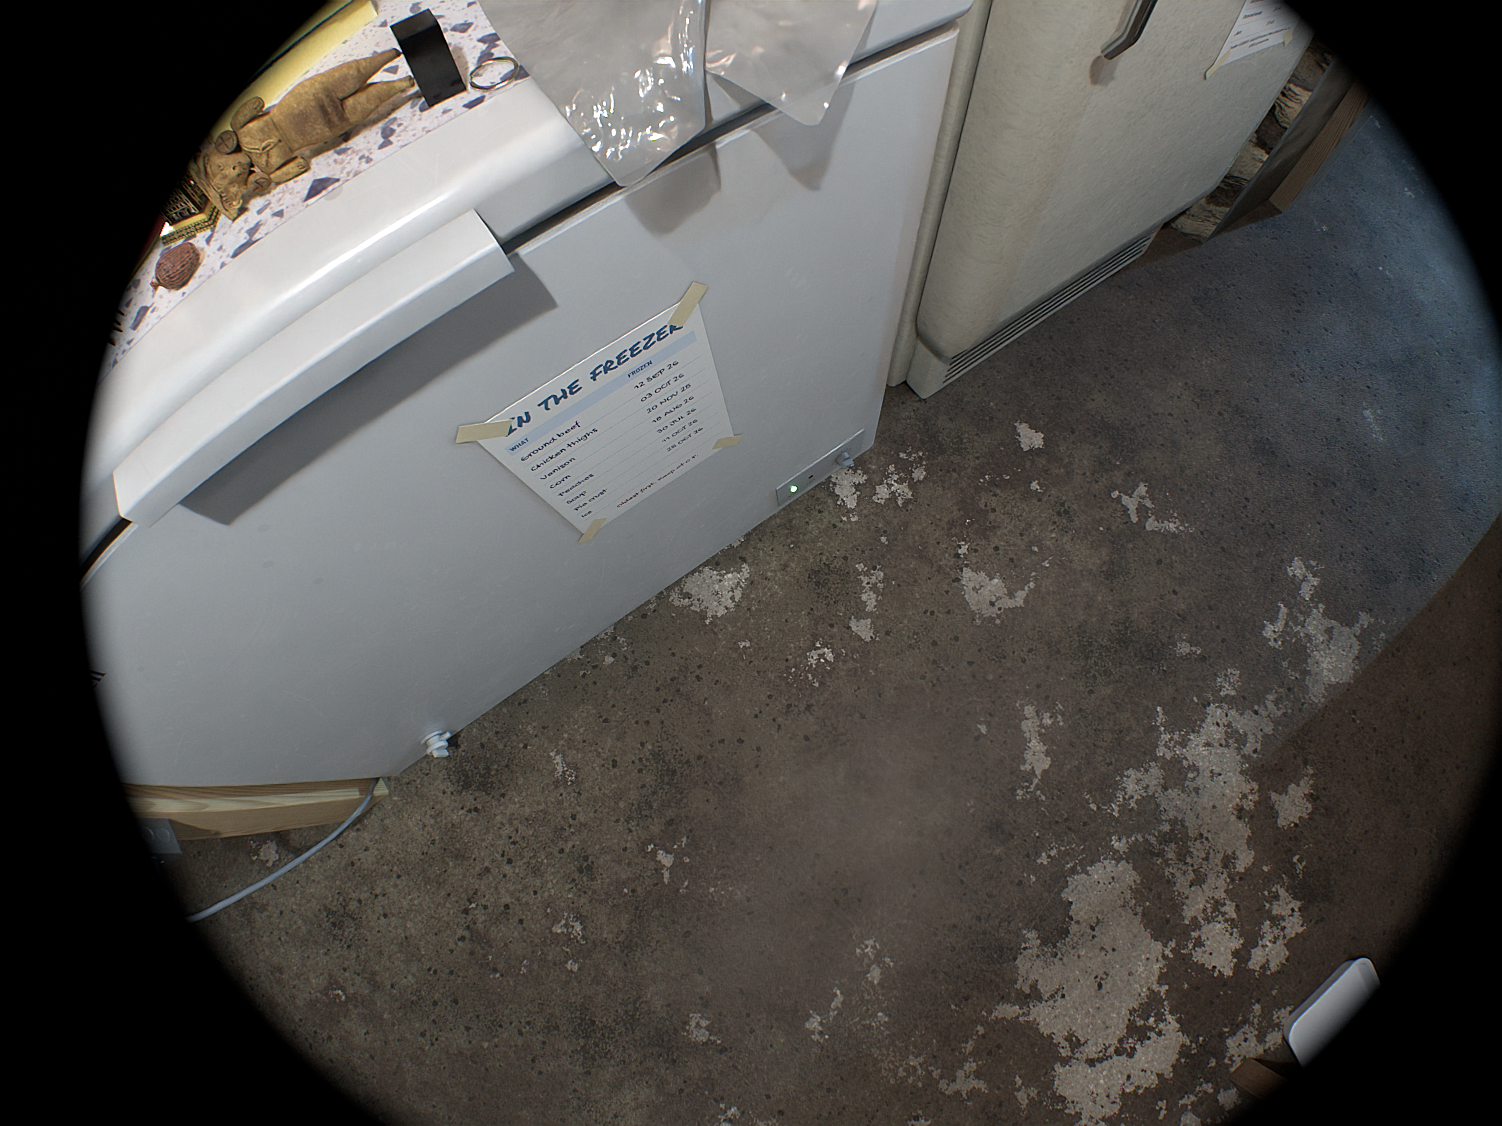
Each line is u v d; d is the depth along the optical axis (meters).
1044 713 1.060
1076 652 1.089
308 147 0.330
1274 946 0.936
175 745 0.525
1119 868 0.984
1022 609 1.112
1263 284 1.319
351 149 0.326
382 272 0.318
